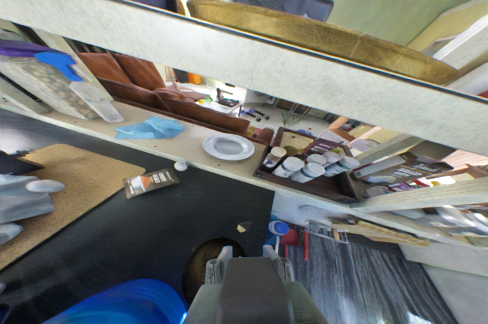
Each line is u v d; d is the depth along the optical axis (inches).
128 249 9.76
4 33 13.60
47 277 7.99
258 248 11.66
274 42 4.46
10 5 5.76
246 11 4.45
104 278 8.44
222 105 75.37
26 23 6.28
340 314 29.59
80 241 9.53
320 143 17.45
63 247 9.11
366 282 35.54
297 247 38.68
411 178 16.35
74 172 13.23
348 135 92.99
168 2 7.18
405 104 4.96
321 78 4.97
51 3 5.25
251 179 15.91
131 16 4.90
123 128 17.28
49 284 7.81
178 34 4.99
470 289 33.66
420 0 77.88
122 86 29.63
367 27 91.78
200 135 20.60
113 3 4.72
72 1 5.00
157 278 8.94
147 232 10.81
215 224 12.44
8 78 14.59
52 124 17.90
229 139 20.50
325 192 14.39
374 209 13.79
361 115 5.76
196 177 16.22
